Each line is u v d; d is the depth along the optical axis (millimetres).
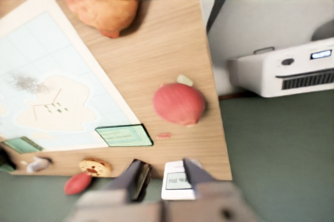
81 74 193
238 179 322
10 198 441
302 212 233
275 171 320
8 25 166
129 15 126
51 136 317
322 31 662
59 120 272
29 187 475
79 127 276
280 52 415
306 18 690
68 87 213
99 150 324
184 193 226
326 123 448
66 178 477
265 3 681
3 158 406
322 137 391
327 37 639
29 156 419
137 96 203
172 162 300
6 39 179
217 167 286
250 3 690
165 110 128
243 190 293
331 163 308
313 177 286
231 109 747
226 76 944
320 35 673
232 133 516
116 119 242
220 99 964
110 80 193
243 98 880
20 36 173
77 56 177
